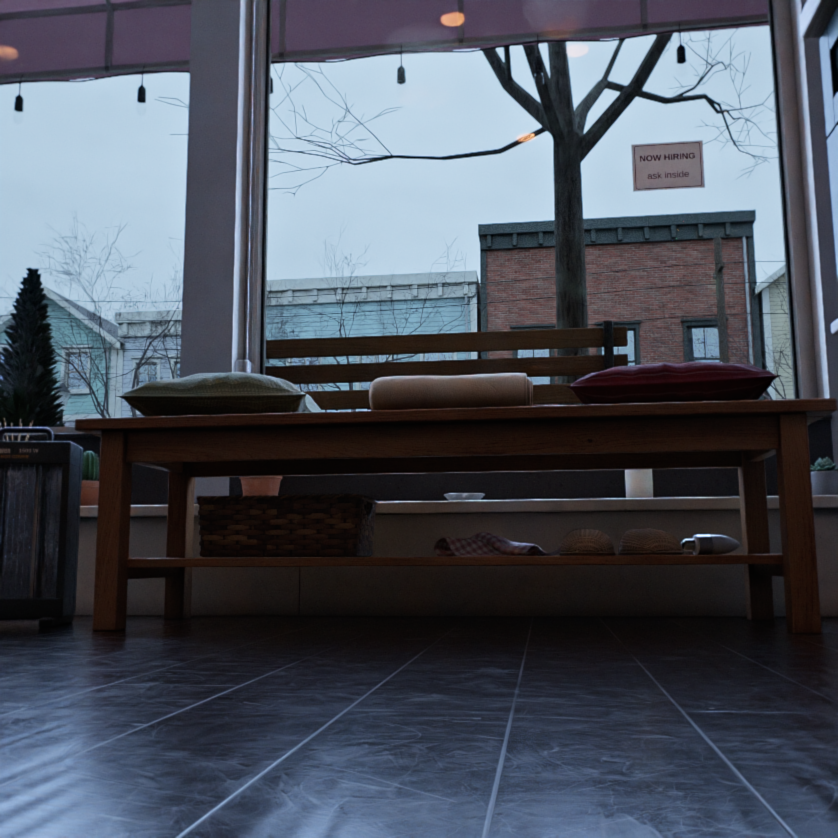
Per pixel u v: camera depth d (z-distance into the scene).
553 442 1.830
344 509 1.944
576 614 2.247
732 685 1.025
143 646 1.533
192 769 0.629
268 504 1.960
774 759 0.649
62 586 2.022
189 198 2.849
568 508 2.267
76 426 1.934
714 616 2.205
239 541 1.963
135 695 0.976
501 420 1.833
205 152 2.865
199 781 0.595
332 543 1.939
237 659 1.324
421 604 2.299
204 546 1.967
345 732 0.760
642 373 1.861
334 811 0.522
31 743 0.723
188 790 0.572
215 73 2.900
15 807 0.535
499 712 0.854
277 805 0.536
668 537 1.848
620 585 2.243
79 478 2.151
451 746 0.701
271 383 1.971
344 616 2.306
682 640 1.583
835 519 2.201
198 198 2.845
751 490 2.101
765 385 1.787
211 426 1.897
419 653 1.392
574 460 2.177
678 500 2.235
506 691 0.989
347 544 1.937
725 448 1.785
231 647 1.506
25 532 2.109
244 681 1.084
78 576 2.427
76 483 2.123
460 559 1.847
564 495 2.569
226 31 2.916
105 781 0.597
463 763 0.643
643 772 0.612
